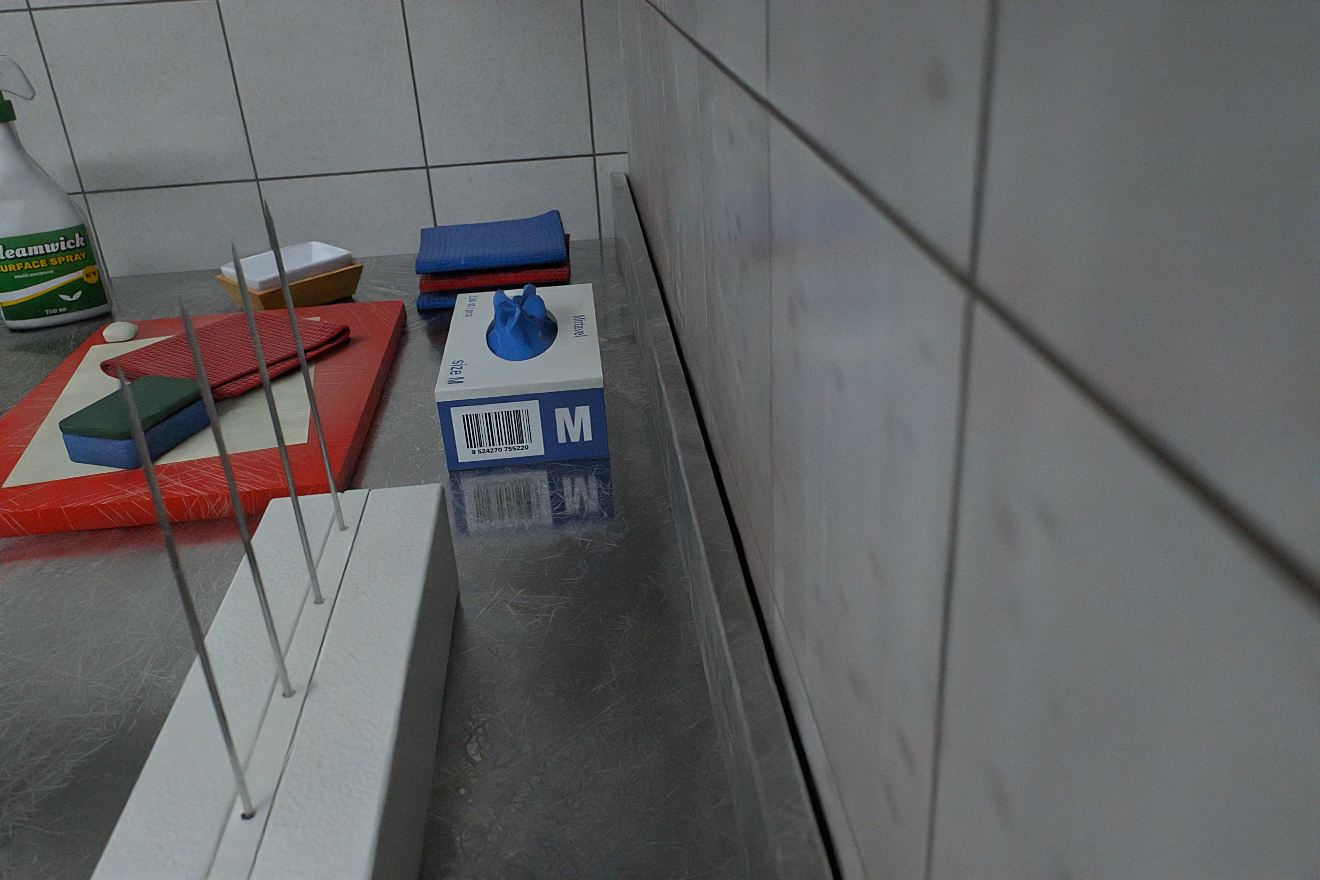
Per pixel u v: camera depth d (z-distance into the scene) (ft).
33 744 1.804
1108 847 0.517
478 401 2.541
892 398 0.818
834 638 1.115
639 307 2.949
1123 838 0.500
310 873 1.233
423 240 3.859
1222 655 0.405
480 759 1.715
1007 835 0.654
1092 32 0.460
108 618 2.127
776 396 1.332
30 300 3.694
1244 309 0.372
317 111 4.110
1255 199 0.360
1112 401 0.472
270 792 1.353
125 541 2.396
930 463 0.739
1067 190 0.497
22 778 1.732
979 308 0.621
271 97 4.072
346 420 2.757
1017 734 0.623
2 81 3.467
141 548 2.364
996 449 0.615
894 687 0.890
